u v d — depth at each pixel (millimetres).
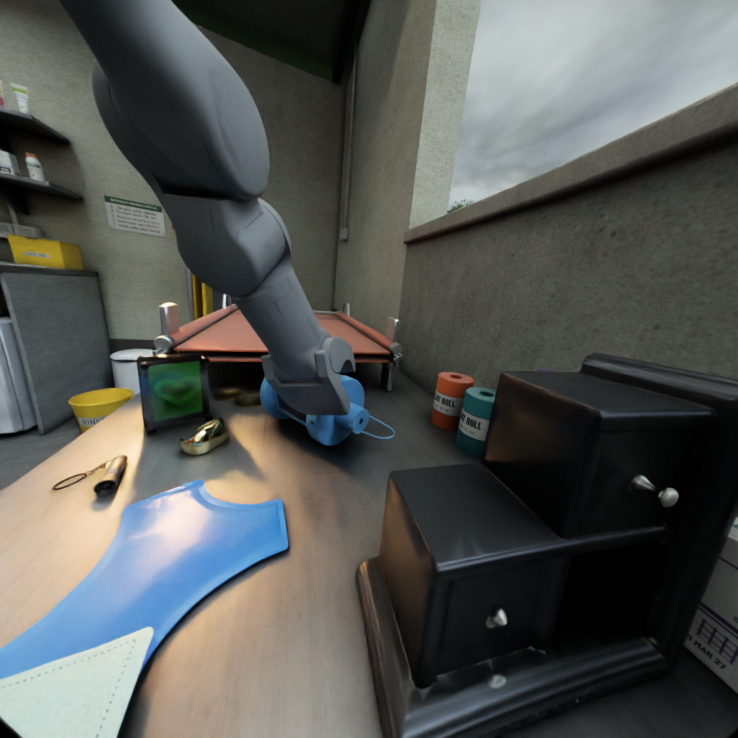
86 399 1581
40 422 1511
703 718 203
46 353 1526
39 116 1665
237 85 166
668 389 208
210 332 730
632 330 351
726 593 220
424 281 872
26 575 246
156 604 223
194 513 301
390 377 735
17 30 1573
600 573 252
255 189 193
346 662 202
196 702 182
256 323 260
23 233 1730
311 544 284
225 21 1796
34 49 1605
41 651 198
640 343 344
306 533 296
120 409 515
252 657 201
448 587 165
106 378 1987
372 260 1393
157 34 132
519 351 516
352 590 246
